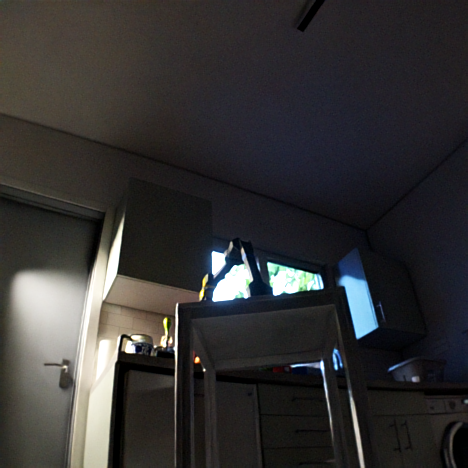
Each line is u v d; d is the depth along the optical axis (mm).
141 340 1569
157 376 1437
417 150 3052
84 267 2350
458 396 2269
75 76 2419
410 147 3026
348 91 2613
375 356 2914
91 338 2005
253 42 2315
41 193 2365
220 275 1748
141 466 1210
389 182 3343
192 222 2400
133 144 2911
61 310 2123
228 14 2163
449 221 2962
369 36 2279
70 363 1976
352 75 2511
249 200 3294
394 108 2725
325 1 2102
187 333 1067
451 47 2309
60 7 2036
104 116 2692
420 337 2892
